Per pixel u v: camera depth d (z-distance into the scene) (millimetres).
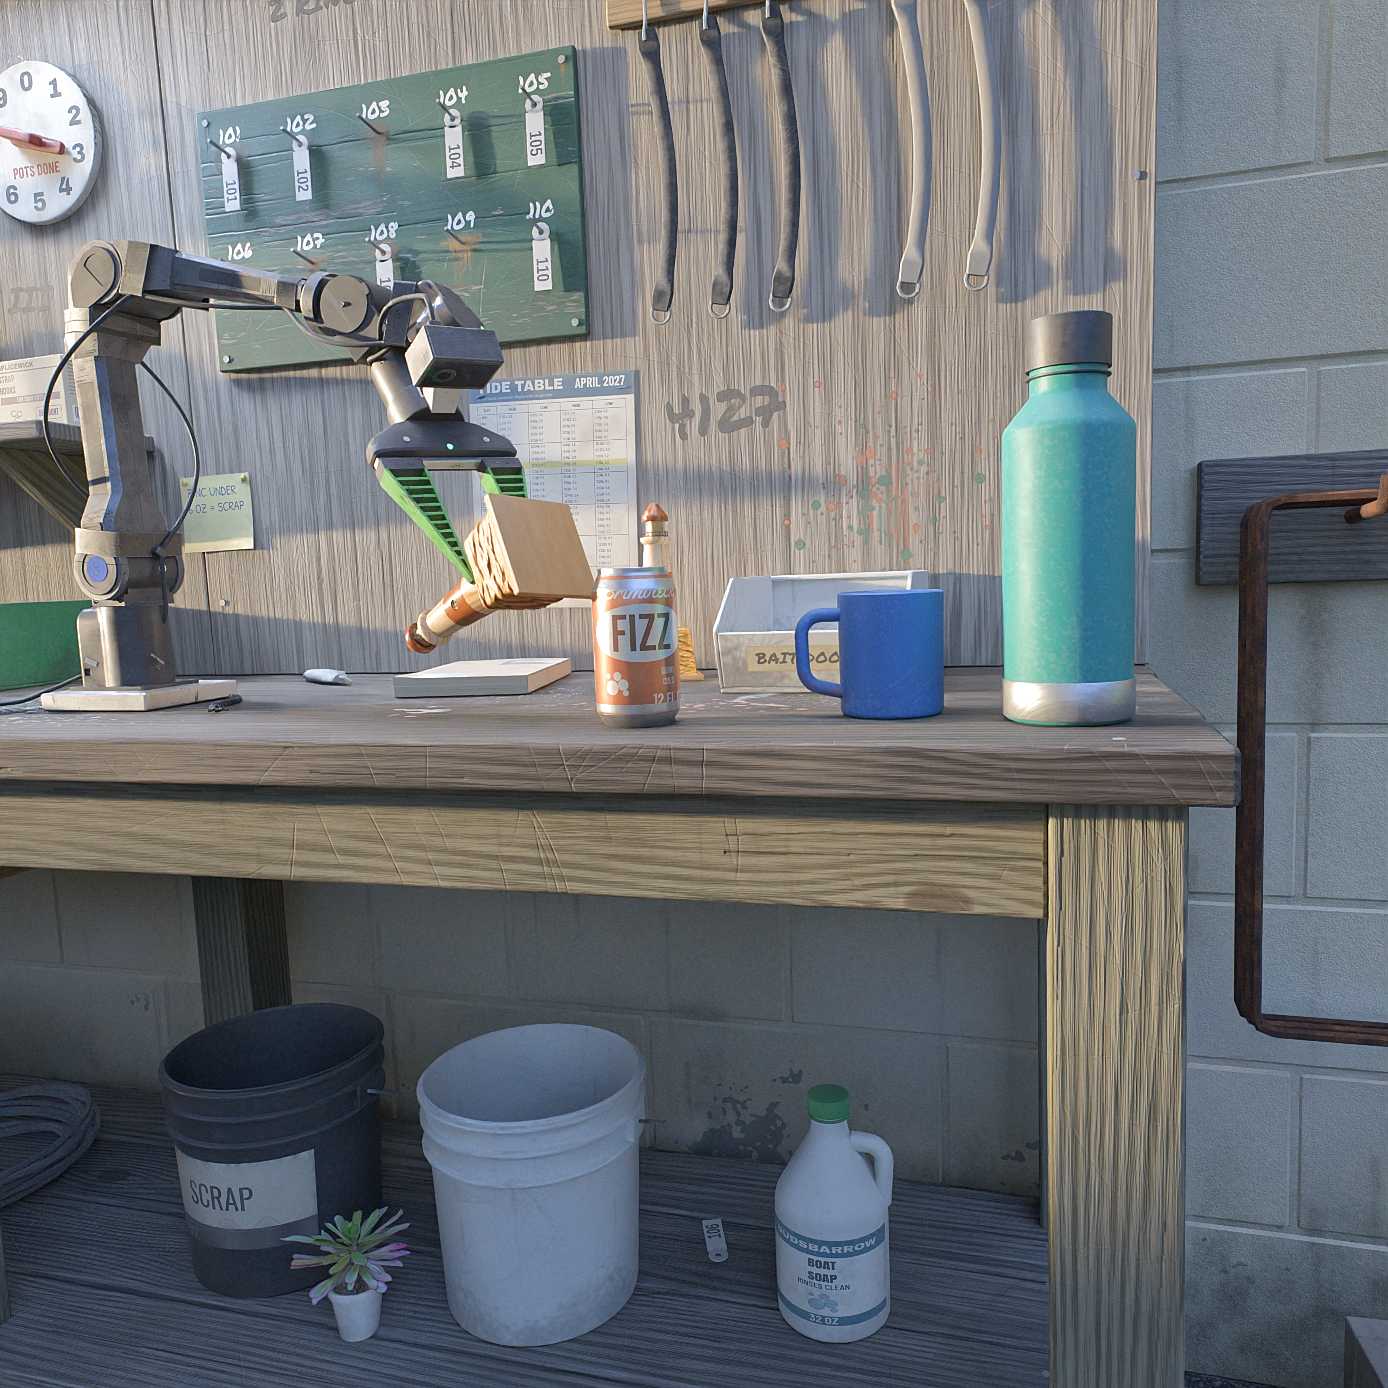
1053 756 677
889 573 1195
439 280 1315
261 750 842
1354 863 1236
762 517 1251
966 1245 1204
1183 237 1208
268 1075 1334
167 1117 1193
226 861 919
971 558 1191
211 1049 1285
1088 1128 728
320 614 1432
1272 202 1180
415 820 863
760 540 1255
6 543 1563
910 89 1133
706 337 1244
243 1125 1126
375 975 1626
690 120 1220
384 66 1315
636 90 1233
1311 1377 1316
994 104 1112
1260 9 1164
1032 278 1140
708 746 740
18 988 1827
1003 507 772
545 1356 1058
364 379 1373
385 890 1604
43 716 1060
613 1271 1100
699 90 1214
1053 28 1108
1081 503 725
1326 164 1167
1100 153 1109
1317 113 1164
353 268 1345
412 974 1608
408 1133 1494
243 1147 1124
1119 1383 743
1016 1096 1375
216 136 1376
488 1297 1068
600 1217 1078
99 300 1046
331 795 882
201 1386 1038
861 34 1159
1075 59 1105
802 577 1223
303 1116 1146
